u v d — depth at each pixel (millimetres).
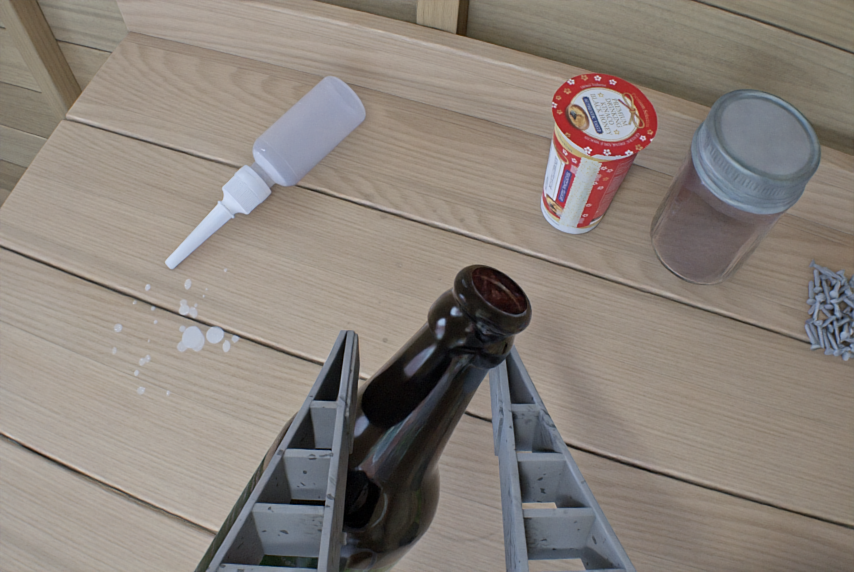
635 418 466
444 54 533
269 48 590
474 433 459
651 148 544
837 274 515
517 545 148
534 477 172
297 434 174
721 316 504
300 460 168
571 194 485
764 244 535
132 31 627
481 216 539
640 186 557
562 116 445
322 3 549
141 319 489
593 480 445
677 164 548
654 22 507
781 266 526
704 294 512
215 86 596
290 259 516
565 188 486
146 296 499
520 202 546
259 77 601
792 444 458
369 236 527
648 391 475
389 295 505
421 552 421
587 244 530
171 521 424
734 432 462
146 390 464
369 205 543
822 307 502
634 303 507
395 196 545
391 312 498
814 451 455
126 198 538
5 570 401
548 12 535
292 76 603
